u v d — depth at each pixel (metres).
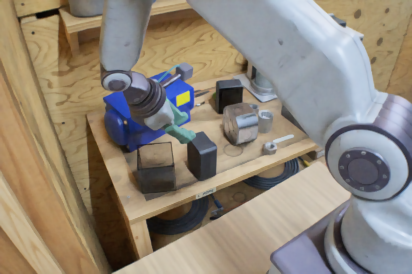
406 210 0.258
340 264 0.313
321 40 0.242
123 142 0.775
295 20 0.246
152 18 0.820
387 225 0.271
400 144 0.232
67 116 0.912
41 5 0.703
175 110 0.668
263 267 0.561
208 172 0.721
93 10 0.653
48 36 0.755
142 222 0.715
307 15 0.246
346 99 0.249
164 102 0.560
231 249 0.591
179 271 0.558
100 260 0.879
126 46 0.432
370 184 0.257
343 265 0.310
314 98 0.269
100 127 0.888
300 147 0.819
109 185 1.151
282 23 0.253
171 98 0.783
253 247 0.593
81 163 1.035
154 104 0.548
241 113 0.777
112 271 1.331
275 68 0.281
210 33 0.975
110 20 0.388
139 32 0.416
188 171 0.759
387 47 1.469
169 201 0.692
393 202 0.263
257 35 0.275
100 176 1.106
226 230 0.623
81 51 0.820
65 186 0.660
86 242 0.669
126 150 0.815
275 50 0.271
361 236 0.291
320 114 0.273
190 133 0.662
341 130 0.262
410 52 1.603
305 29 0.244
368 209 0.282
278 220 0.639
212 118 0.914
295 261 0.341
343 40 0.242
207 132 0.867
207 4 0.290
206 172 0.718
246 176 0.759
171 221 1.037
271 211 0.656
